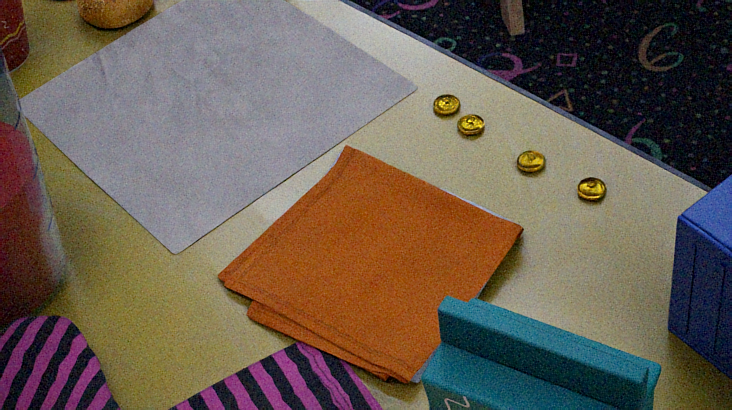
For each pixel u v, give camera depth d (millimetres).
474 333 708
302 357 924
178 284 990
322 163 1064
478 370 714
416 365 893
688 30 2280
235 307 967
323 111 1107
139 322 968
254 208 1037
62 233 1043
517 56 2283
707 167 2041
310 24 1192
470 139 1063
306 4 1216
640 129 2119
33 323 941
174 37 1204
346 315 938
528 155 1032
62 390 908
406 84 1118
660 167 1015
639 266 947
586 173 1020
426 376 716
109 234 1036
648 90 2182
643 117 2138
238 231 1021
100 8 1211
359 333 925
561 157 1036
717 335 853
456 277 949
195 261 1004
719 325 846
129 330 963
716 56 2223
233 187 1055
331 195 1027
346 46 1164
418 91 1111
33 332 935
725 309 831
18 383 916
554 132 1057
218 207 1041
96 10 1212
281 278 970
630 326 910
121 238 1031
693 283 847
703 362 880
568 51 2277
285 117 1107
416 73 1128
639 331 906
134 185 1071
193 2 1239
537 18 2351
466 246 969
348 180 1035
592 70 2234
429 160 1051
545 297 938
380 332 923
